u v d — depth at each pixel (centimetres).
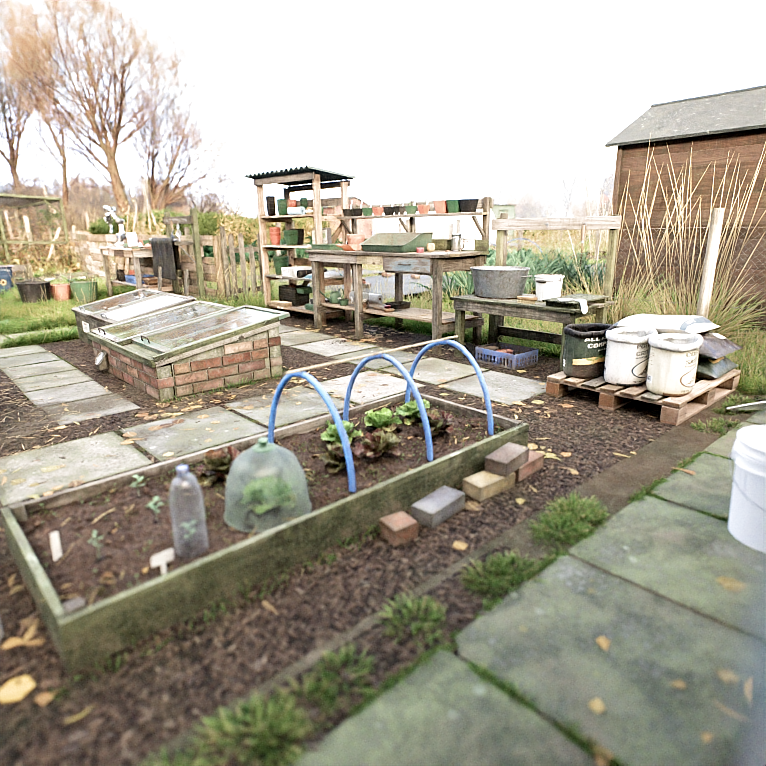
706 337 344.2
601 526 201.3
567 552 185.7
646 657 140.9
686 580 170.7
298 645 146.4
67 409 340.4
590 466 249.9
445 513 205.9
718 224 358.4
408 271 475.9
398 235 536.7
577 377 345.6
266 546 171.8
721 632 149.2
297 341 534.0
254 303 687.5
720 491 226.4
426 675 136.1
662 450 268.0
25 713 127.8
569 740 118.6
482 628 151.4
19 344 536.8
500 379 392.5
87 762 115.8
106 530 184.9
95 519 190.7
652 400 306.4
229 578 164.8
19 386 392.8
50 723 125.1
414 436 262.6
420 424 266.4
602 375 353.4
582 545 189.7
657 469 247.5
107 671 139.1
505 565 176.7
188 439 289.5
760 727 12.7
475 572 173.5
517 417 314.7
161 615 152.1
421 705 127.7
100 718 126.0
